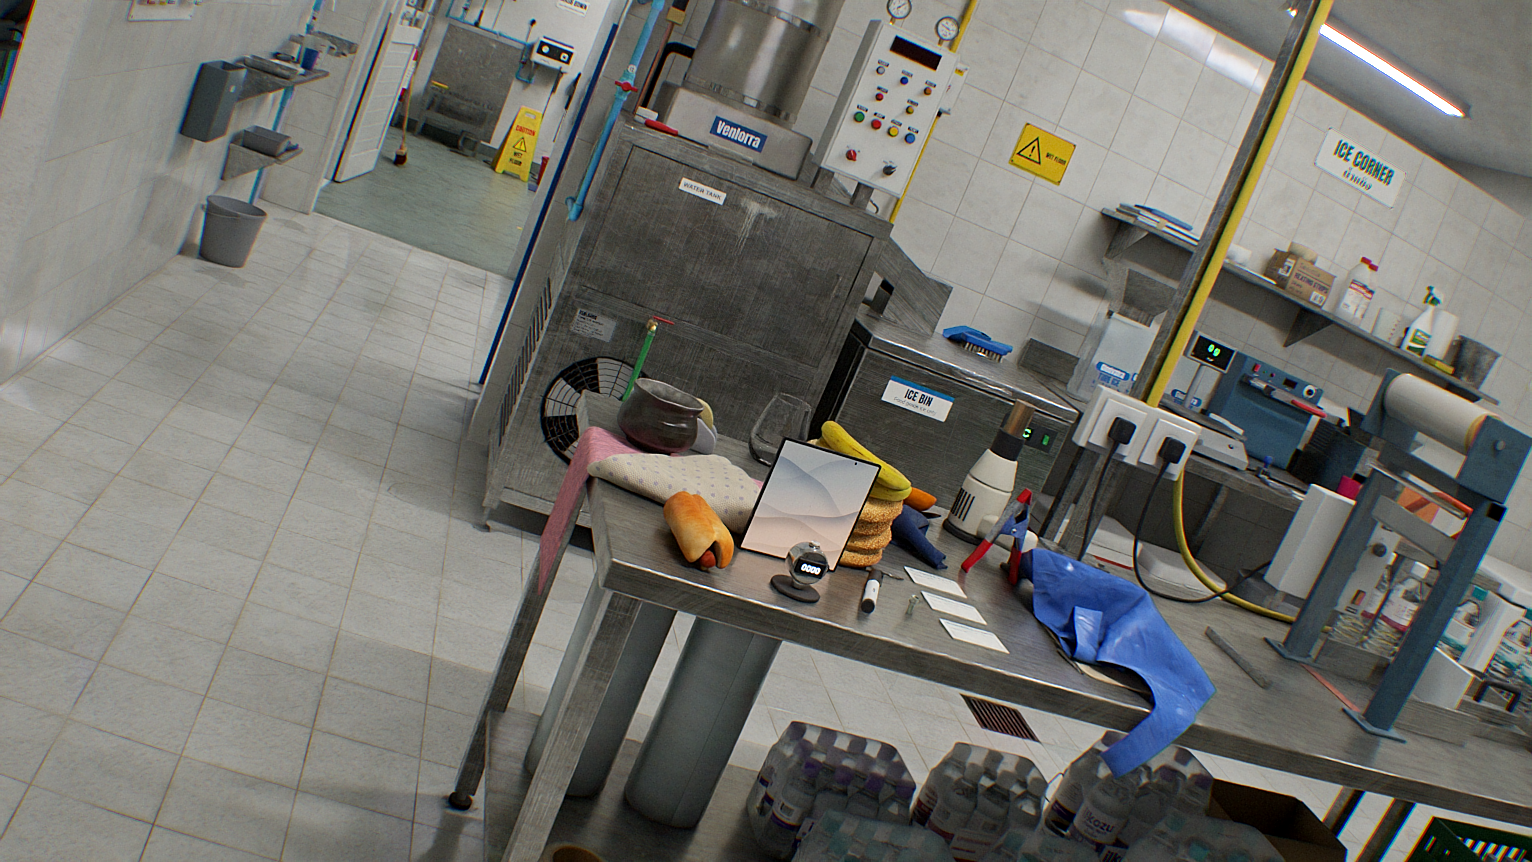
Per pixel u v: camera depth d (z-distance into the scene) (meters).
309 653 2.492
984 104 4.068
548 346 3.329
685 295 3.357
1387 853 3.730
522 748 2.079
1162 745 1.637
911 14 3.930
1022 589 1.963
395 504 3.382
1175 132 4.221
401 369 4.531
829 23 3.445
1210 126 4.237
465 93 11.565
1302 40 2.058
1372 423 2.114
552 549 1.775
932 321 3.997
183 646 2.309
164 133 3.864
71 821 1.720
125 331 3.736
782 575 1.579
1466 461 1.858
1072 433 4.512
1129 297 3.999
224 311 4.327
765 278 3.383
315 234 6.007
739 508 1.666
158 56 3.444
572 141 4.534
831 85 3.958
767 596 1.508
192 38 3.757
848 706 3.318
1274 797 2.499
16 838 1.625
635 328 3.364
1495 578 4.431
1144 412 2.188
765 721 3.047
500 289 6.460
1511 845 2.655
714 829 2.077
